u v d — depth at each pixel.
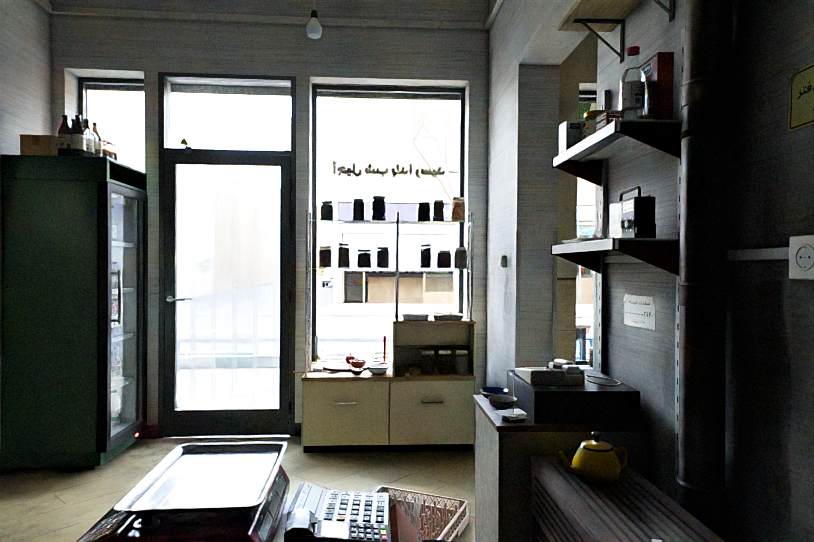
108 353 3.509
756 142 1.262
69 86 4.155
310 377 3.769
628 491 1.404
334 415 3.783
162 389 4.151
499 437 1.687
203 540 0.920
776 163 1.200
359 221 3.828
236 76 4.154
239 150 4.161
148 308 4.139
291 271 4.190
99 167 3.483
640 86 1.571
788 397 1.162
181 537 0.919
